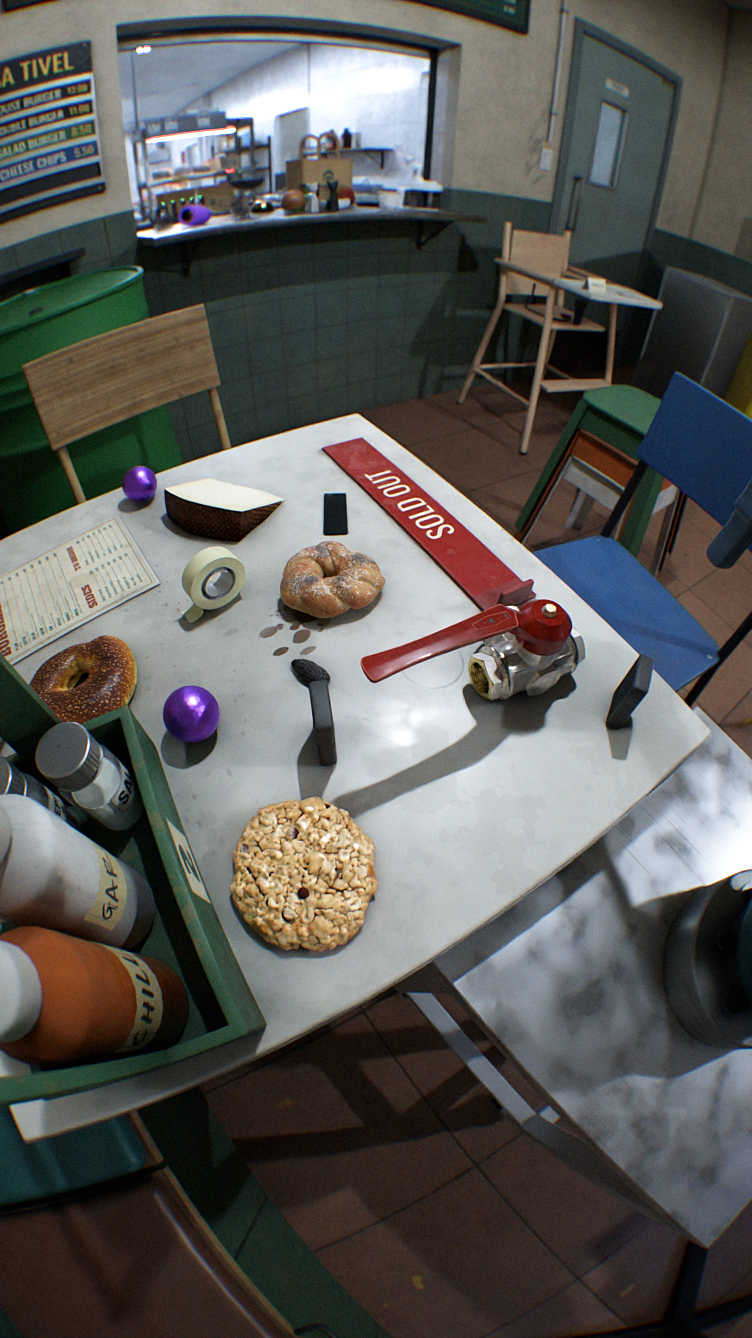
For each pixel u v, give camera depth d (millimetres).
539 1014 306
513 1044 294
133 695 392
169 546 502
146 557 492
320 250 1523
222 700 393
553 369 2196
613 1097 263
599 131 1835
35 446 960
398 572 483
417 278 1808
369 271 1687
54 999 138
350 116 3212
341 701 396
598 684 412
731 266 2111
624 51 1020
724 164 1647
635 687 343
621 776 361
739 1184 196
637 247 2144
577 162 1567
